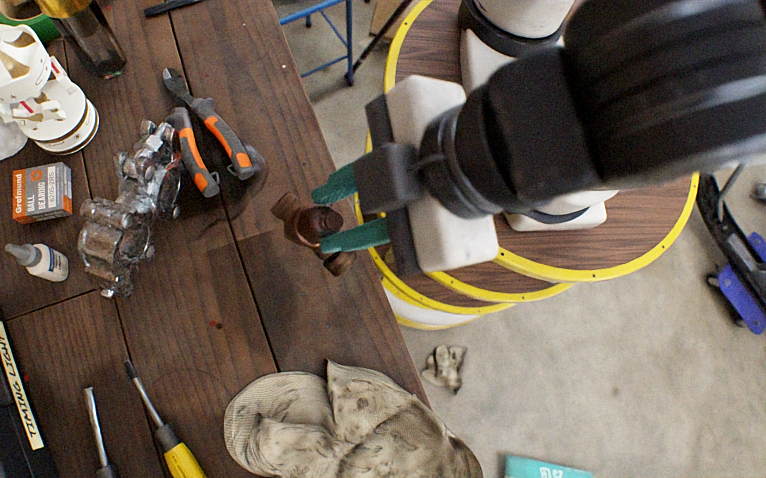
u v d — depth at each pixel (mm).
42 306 432
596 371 1515
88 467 397
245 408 440
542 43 626
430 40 685
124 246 422
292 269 492
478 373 1441
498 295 820
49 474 371
